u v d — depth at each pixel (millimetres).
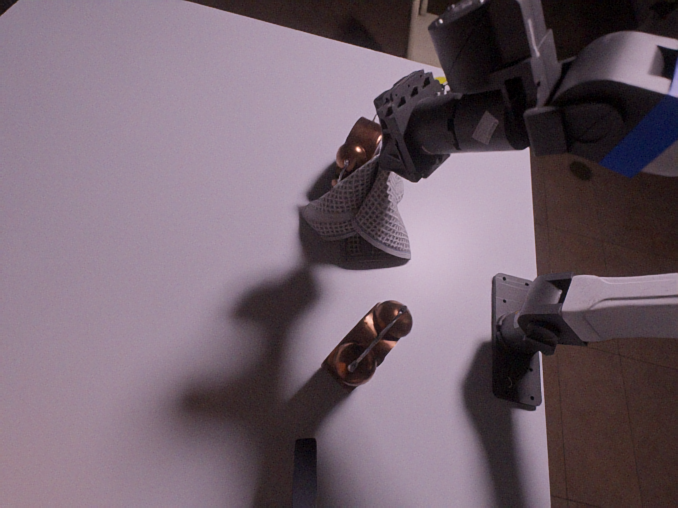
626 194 1966
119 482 401
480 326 545
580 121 229
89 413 426
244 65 728
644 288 343
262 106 684
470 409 489
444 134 317
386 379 491
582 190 1934
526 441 480
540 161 1989
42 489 390
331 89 731
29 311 467
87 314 475
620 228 1849
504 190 674
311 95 716
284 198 599
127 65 684
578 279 411
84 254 510
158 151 606
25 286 480
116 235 530
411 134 349
